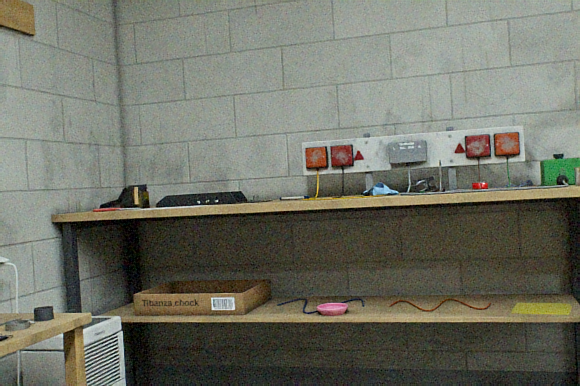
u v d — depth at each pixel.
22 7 2.537
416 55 2.840
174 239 3.180
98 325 2.371
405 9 2.847
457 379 2.833
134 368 3.229
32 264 2.544
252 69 3.045
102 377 2.415
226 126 3.089
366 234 2.923
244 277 3.087
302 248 3.005
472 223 2.797
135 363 3.180
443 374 2.849
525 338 2.752
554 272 2.713
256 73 3.041
